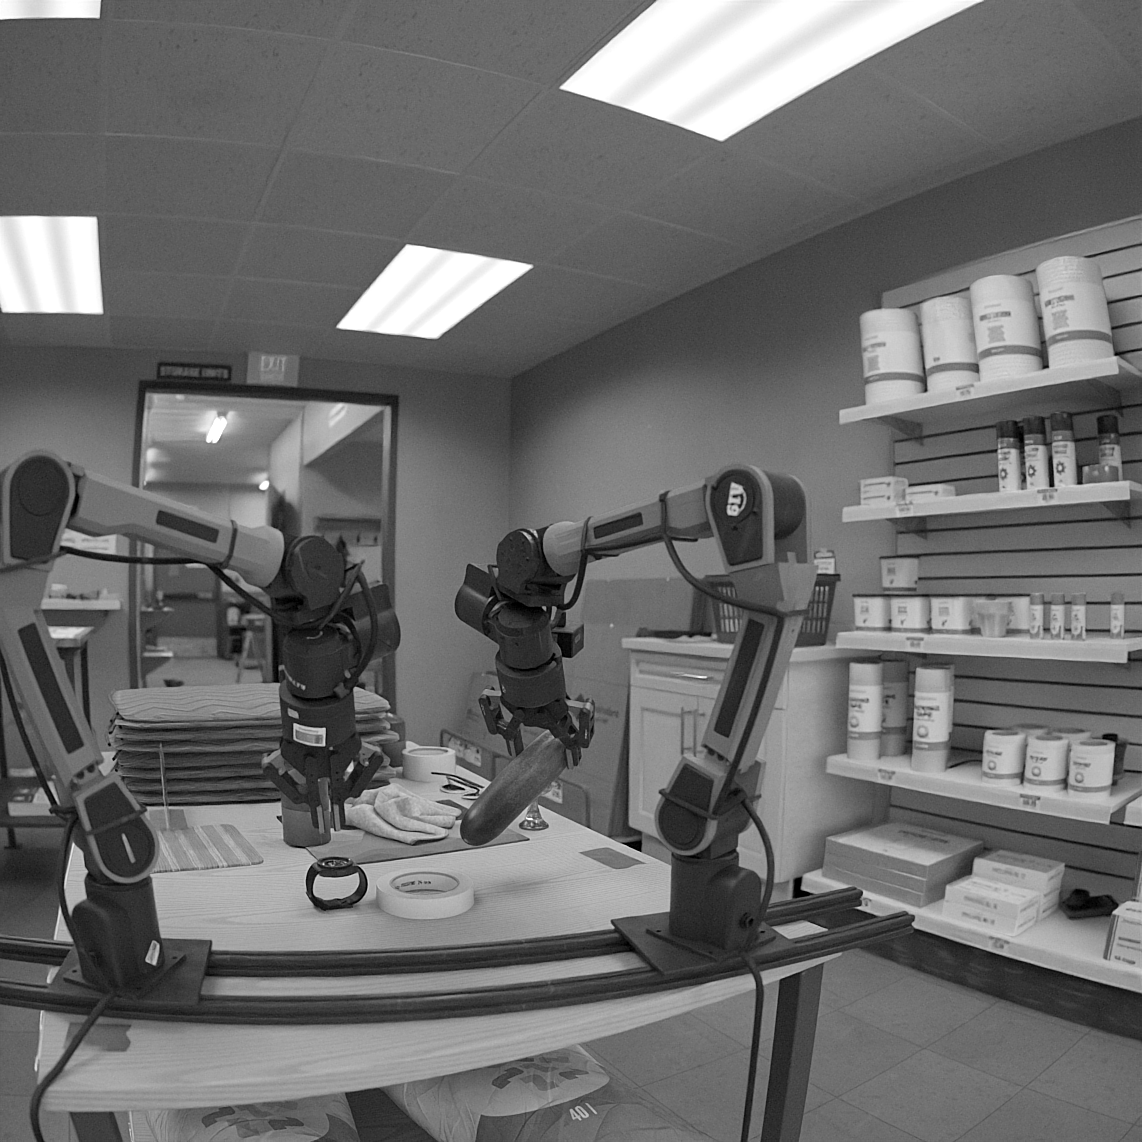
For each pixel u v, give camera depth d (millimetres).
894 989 1950
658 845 3178
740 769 751
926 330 2289
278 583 721
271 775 786
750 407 3335
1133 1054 1341
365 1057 546
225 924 779
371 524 7589
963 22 1513
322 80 1888
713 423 3546
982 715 2334
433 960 715
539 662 917
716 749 723
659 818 740
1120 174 1806
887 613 2402
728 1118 1426
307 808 1077
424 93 2013
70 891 793
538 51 1830
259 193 2535
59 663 554
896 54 1714
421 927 825
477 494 5207
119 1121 1203
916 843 2255
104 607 3831
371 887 941
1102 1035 1468
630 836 3345
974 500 2073
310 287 3522
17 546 508
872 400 2432
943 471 2481
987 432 2323
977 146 2117
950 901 1961
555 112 2150
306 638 752
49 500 529
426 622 5031
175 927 750
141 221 2599
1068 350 1811
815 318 2992
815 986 772
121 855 563
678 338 3759
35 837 2916
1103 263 1898
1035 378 1879
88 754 565
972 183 2297
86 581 4018
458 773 1615
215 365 4384
